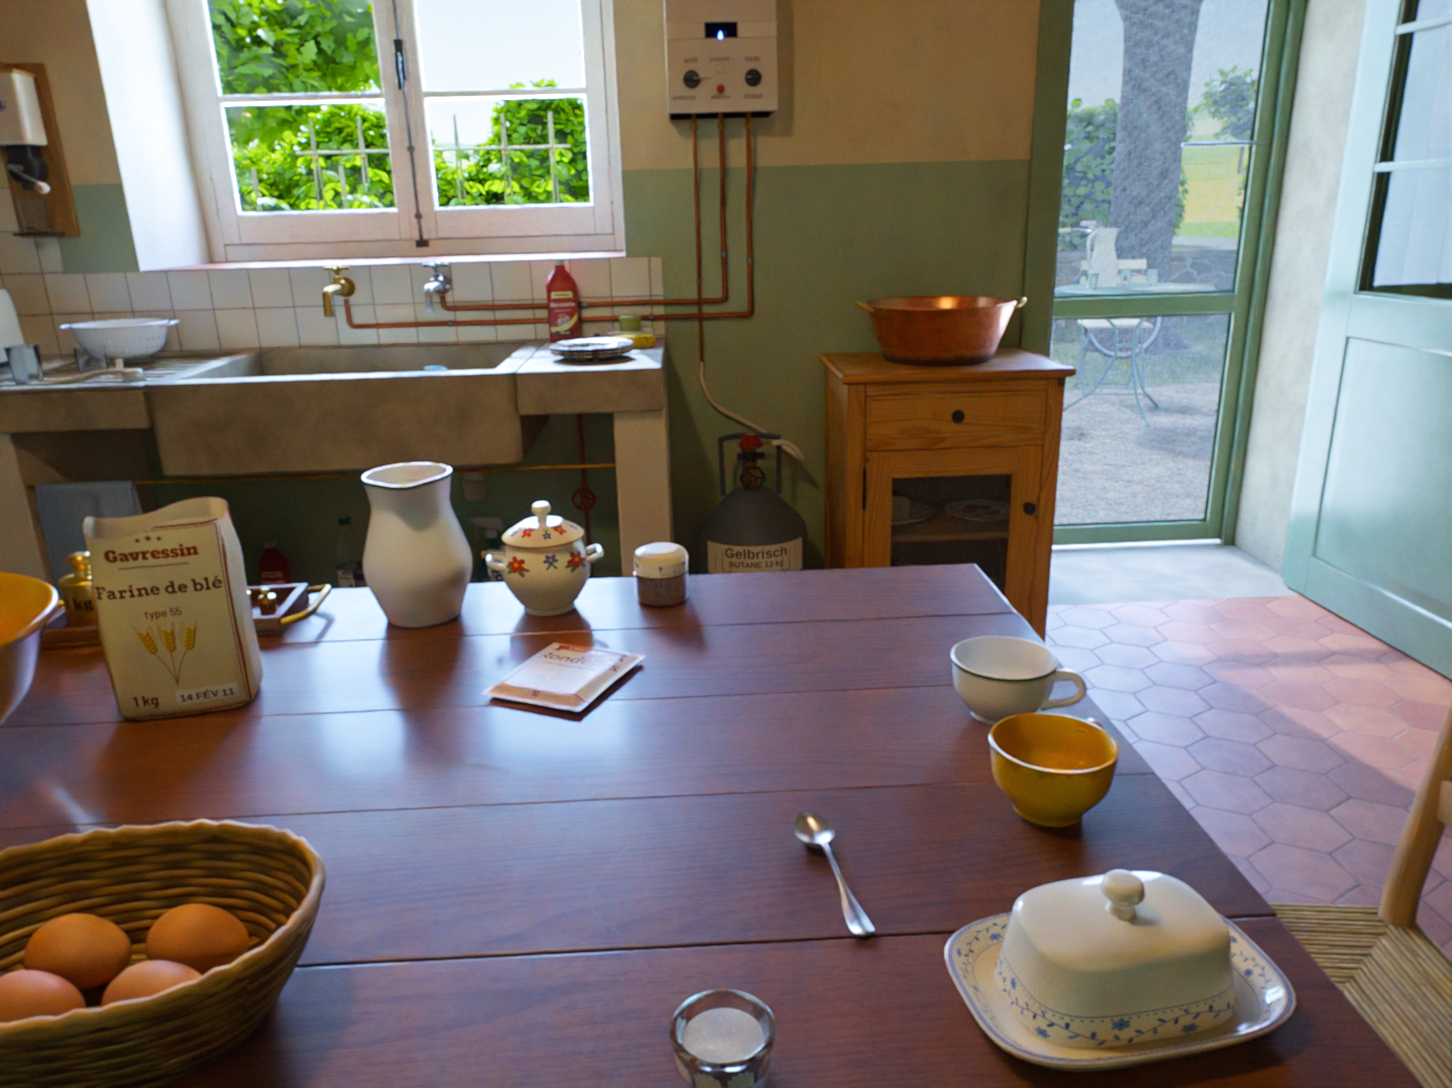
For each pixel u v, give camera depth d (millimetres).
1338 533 3019
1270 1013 547
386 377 2286
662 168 2748
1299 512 3195
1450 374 2569
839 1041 552
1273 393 3414
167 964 560
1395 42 2702
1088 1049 534
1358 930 1081
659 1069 538
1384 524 2828
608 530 3053
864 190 2788
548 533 1126
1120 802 765
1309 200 3179
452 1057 549
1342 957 1047
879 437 2572
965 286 2879
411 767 842
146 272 2764
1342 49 2996
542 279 2815
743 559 2701
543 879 695
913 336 2571
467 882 694
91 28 2586
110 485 2382
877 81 2704
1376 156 2790
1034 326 2908
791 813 763
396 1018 577
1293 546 3233
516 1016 576
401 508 1086
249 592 1159
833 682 972
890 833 735
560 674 980
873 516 2636
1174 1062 533
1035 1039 542
